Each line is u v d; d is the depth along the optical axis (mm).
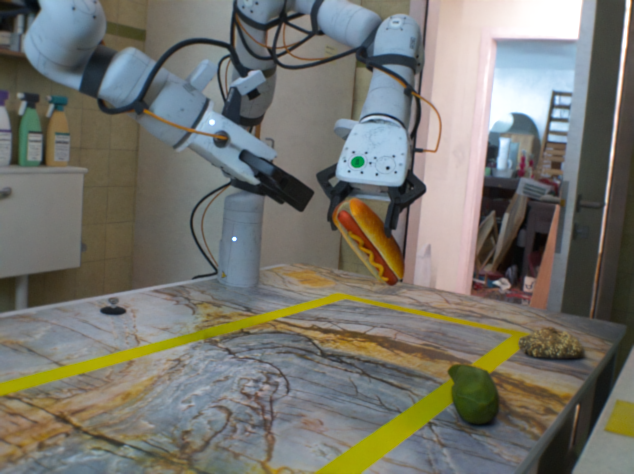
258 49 1296
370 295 1586
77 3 708
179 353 1050
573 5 4472
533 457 819
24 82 2340
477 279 6077
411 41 1050
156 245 2847
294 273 1772
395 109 999
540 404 955
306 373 1011
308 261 2989
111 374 931
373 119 1059
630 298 2611
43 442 708
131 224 2889
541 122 9186
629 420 645
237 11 1274
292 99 2710
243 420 821
